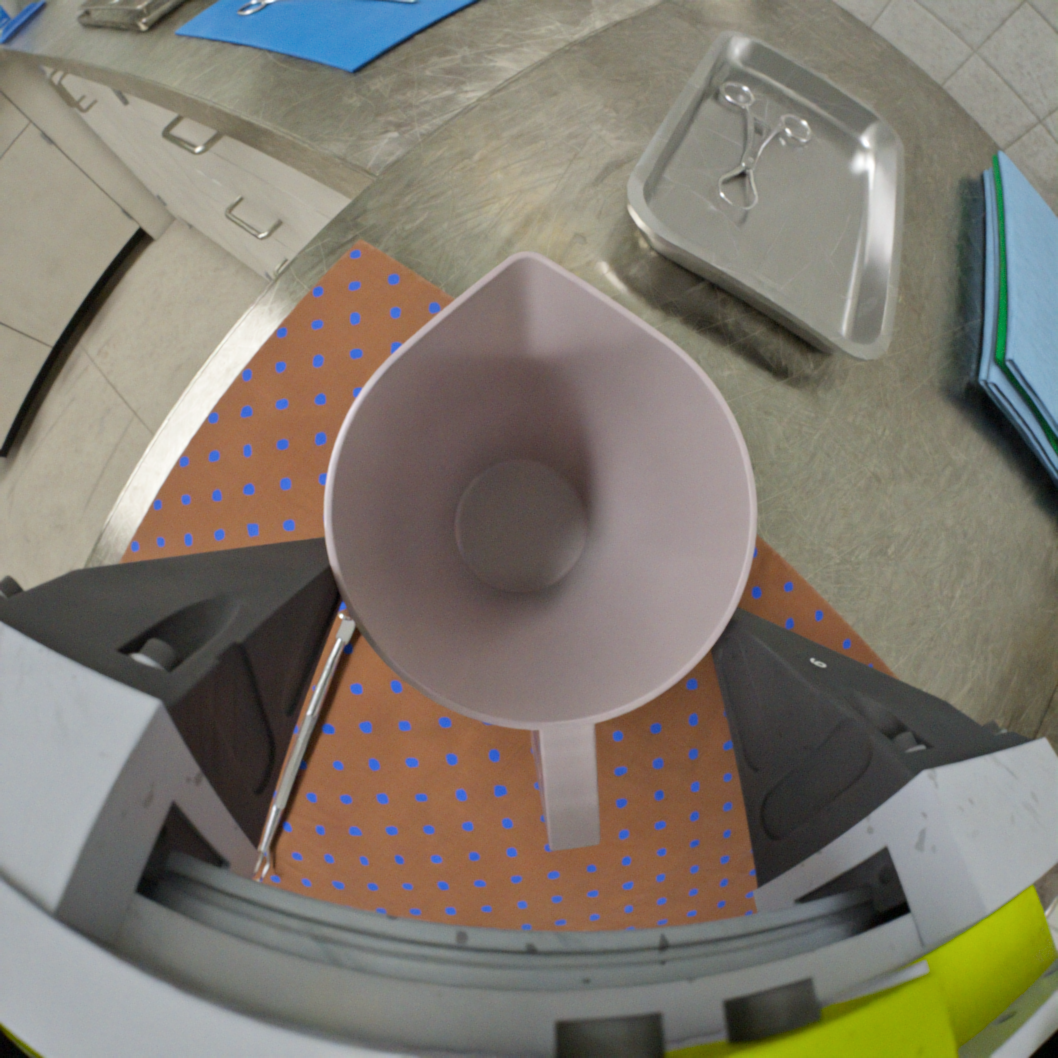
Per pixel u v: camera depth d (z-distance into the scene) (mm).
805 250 211
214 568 60
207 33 196
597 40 215
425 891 180
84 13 185
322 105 201
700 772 192
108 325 1049
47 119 452
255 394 189
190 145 299
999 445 217
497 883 183
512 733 188
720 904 188
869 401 209
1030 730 209
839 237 213
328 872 177
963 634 207
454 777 185
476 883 182
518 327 93
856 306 206
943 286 221
